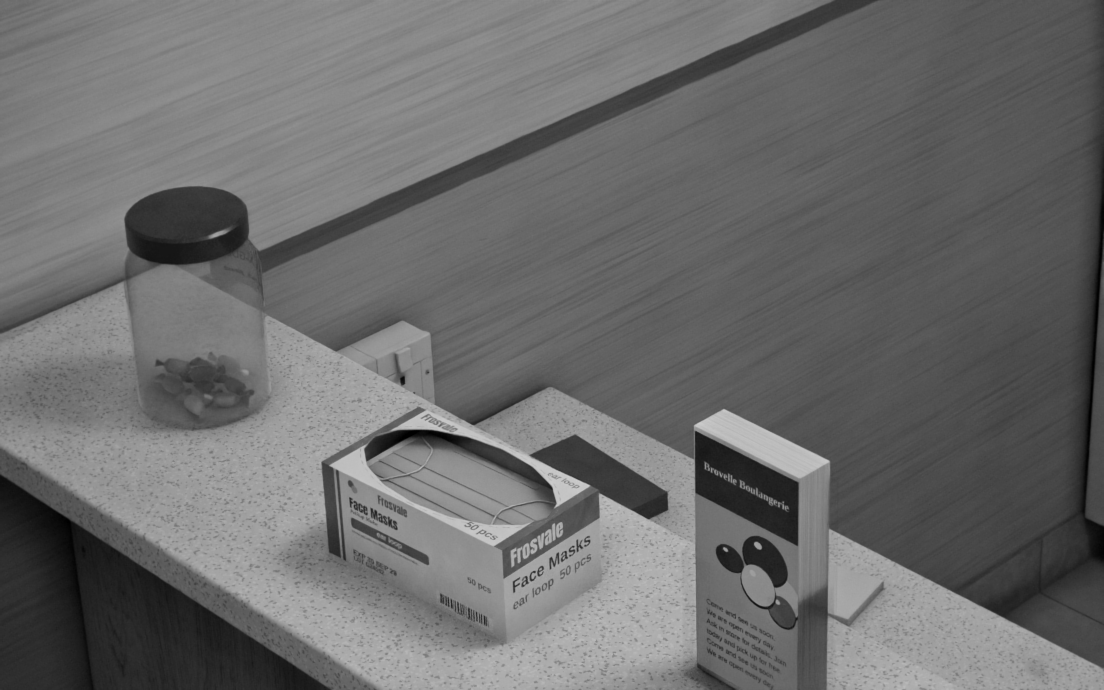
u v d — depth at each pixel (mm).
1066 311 3940
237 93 2750
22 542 2748
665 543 2315
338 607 2247
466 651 2193
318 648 2202
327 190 2877
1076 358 4000
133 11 2628
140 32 2642
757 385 3496
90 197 2666
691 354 3383
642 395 3344
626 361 3302
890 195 3558
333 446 2453
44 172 2618
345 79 2843
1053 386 3982
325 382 2546
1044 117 3742
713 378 3429
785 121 3361
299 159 2836
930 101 3551
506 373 3162
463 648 2196
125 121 2665
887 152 3524
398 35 2874
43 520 2758
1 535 2727
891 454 3753
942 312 3726
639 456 3078
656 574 2277
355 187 2903
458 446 2316
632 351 3304
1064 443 4054
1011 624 2799
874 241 3567
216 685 2676
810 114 3390
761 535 2050
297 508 2370
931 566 3915
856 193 3507
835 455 3663
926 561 3901
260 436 2469
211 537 2336
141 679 2782
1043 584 4131
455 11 2919
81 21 2590
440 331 3063
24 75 2566
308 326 2922
